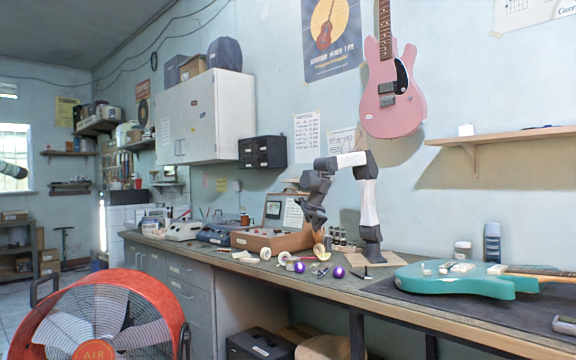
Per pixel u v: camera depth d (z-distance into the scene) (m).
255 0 2.385
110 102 4.633
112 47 4.304
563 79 1.200
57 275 1.639
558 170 1.216
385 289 1.118
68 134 4.961
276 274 1.362
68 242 4.939
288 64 2.170
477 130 1.399
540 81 1.246
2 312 3.293
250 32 2.434
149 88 3.698
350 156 1.389
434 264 1.209
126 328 1.502
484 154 1.384
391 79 1.513
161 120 2.763
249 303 1.931
